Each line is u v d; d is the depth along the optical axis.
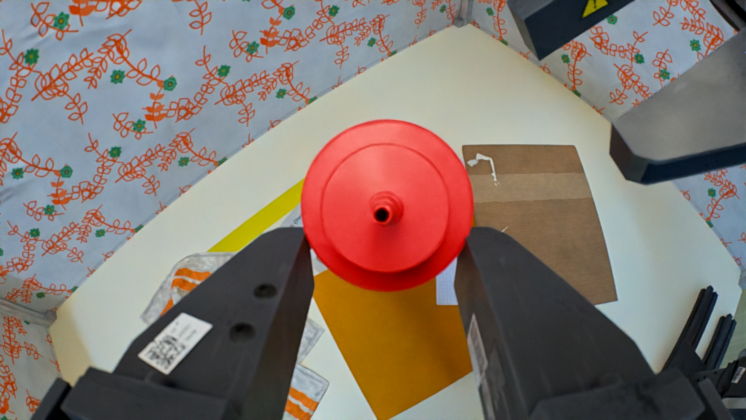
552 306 0.075
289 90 0.552
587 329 0.067
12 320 0.340
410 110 0.588
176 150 0.472
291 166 0.550
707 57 0.053
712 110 0.053
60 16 0.213
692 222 0.456
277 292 0.083
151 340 0.065
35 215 0.329
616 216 0.476
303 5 0.441
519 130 0.559
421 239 0.096
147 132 0.411
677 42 0.338
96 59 0.284
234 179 0.547
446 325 0.426
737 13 0.052
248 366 0.061
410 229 0.096
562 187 0.501
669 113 0.061
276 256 0.098
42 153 0.294
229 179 0.548
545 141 0.546
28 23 0.186
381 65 0.646
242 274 0.090
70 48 0.248
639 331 0.391
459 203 0.105
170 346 0.064
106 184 0.408
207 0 0.339
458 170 0.105
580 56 0.527
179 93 0.409
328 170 0.107
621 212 0.478
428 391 0.391
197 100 0.439
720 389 0.221
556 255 0.453
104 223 0.446
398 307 0.441
